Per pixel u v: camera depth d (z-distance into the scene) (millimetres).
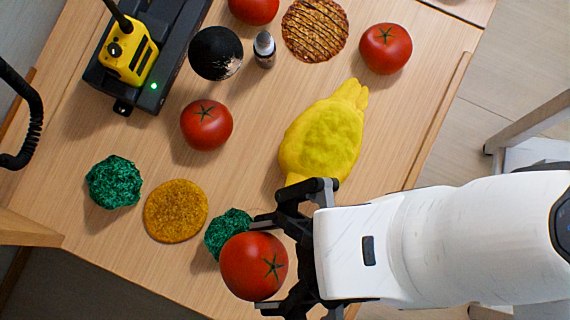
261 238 775
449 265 574
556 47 1903
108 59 953
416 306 631
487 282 556
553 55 1901
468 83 1896
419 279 598
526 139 1619
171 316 1847
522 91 1893
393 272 610
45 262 1862
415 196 620
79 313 1850
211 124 1025
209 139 1026
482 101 1891
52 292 1855
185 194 1062
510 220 536
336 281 596
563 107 1312
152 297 1852
